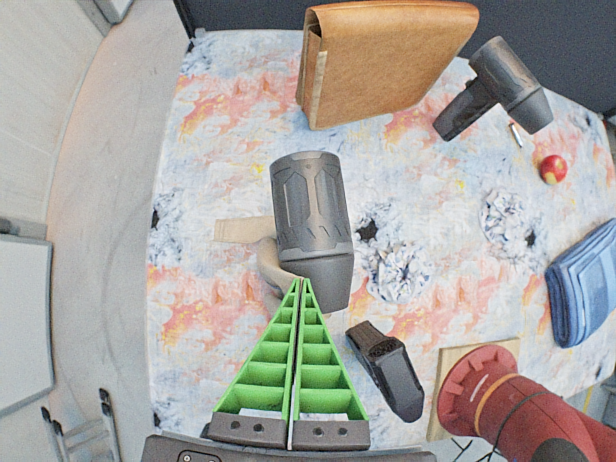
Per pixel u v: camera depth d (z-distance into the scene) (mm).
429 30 279
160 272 459
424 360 464
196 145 491
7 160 843
